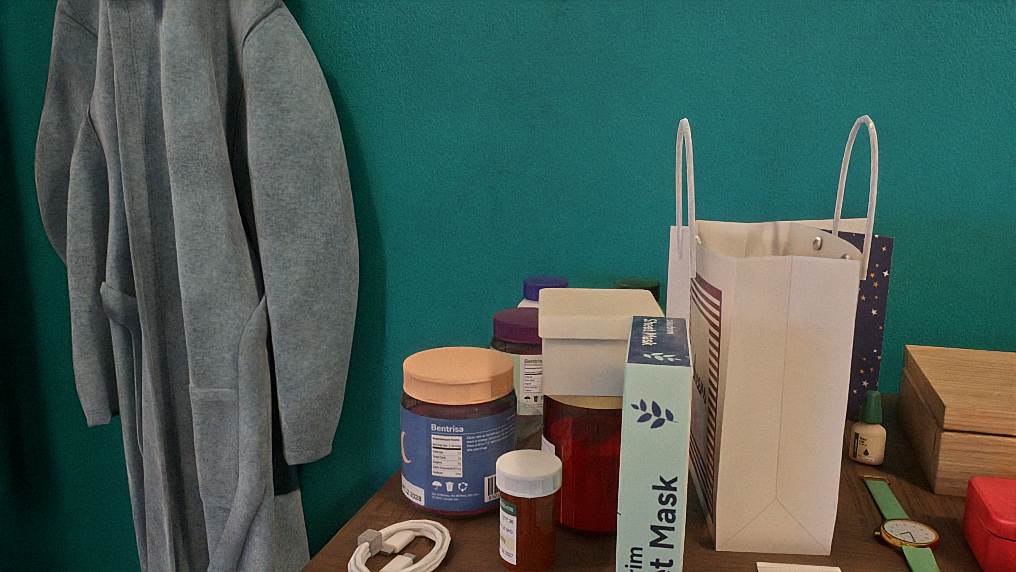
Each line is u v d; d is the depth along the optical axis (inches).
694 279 24.49
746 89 34.78
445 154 38.89
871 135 22.44
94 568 50.22
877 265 30.03
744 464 21.95
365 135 39.77
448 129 38.60
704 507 24.33
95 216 39.19
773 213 35.52
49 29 43.25
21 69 44.22
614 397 22.11
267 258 36.79
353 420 43.22
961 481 25.51
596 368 21.89
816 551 22.28
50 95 39.19
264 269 37.07
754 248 26.72
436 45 37.93
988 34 32.04
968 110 32.76
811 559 22.07
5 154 45.65
